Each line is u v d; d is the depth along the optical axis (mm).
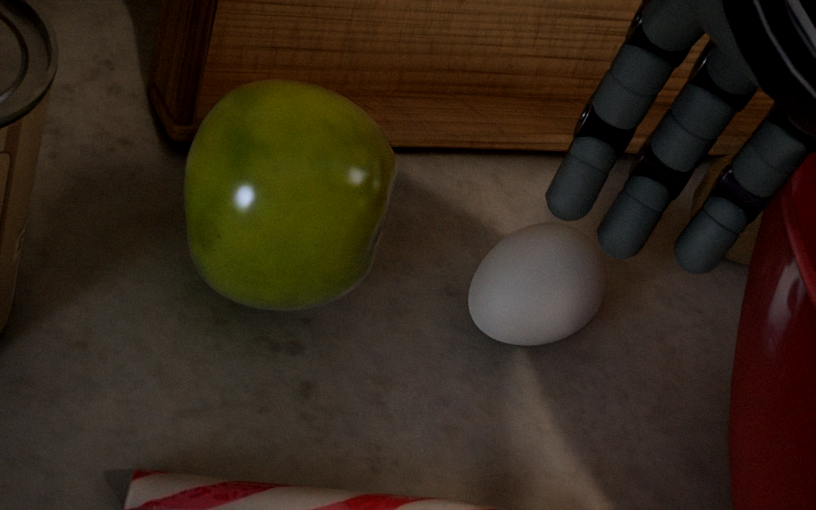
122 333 478
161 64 545
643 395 539
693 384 552
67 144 534
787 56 193
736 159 378
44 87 385
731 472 464
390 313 525
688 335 572
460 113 600
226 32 561
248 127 456
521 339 516
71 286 485
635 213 390
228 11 557
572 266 512
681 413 538
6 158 387
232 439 462
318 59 585
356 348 508
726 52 231
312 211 454
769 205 423
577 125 386
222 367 482
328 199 455
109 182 527
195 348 484
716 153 646
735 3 200
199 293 503
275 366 490
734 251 599
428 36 599
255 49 571
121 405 456
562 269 510
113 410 454
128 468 440
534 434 507
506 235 579
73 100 552
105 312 482
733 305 595
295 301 476
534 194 604
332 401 487
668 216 624
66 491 427
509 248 517
